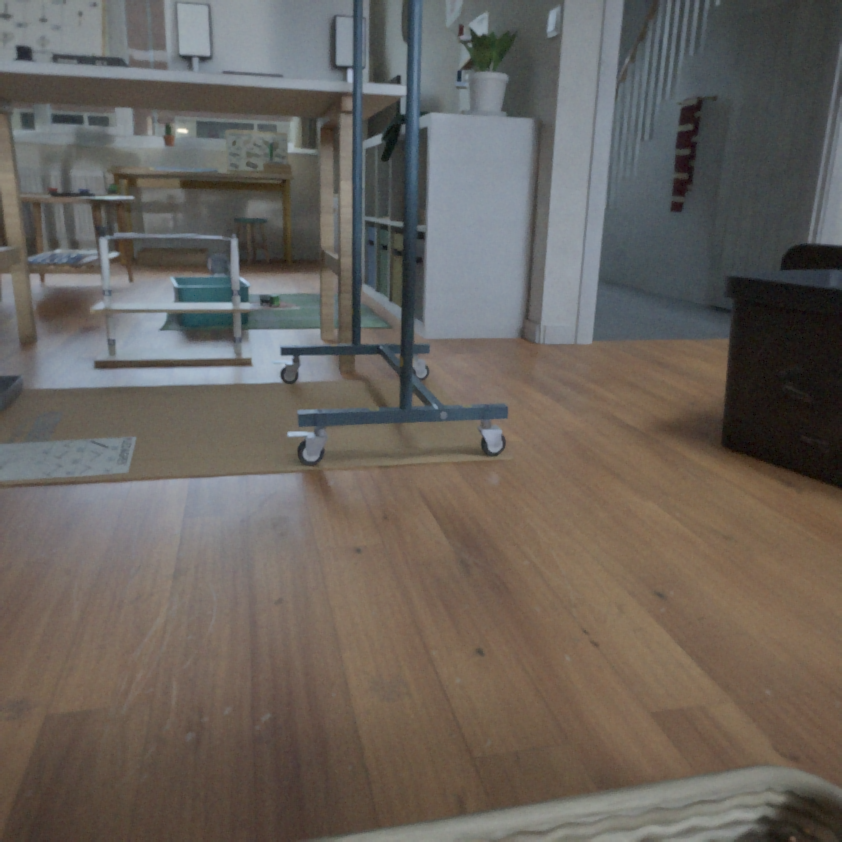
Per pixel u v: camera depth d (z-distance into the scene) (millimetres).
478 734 706
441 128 2512
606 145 2513
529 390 2010
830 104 2709
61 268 3290
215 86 1841
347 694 757
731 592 983
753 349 1469
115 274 4480
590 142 2508
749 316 1464
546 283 2614
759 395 1476
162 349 2298
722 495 1315
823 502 1298
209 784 636
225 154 5548
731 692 779
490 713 736
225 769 653
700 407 1893
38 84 1888
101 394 1824
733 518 1219
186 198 5572
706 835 516
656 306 3795
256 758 667
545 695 765
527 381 2111
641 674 804
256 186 5527
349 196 2010
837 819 501
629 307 3724
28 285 2373
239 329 2261
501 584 986
